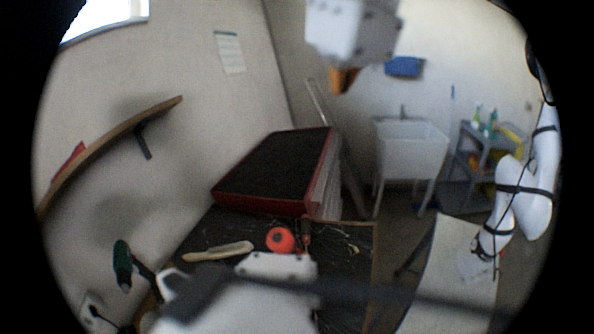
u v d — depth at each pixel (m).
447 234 0.370
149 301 0.223
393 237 1.123
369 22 0.062
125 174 0.286
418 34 0.659
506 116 0.465
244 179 0.662
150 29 0.233
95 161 0.174
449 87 0.783
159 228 0.393
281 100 1.319
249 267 0.114
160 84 0.374
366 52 0.086
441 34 0.540
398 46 0.809
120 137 0.238
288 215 0.518
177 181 0.491
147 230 0.343
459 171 1.124
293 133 1.027
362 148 1.470
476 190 0.875
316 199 0.509
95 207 0.163
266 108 1.098
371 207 1.488
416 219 1.173
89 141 0.146
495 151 0.620
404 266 0.717
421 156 0.840
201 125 0.596
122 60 0.187
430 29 0.570
